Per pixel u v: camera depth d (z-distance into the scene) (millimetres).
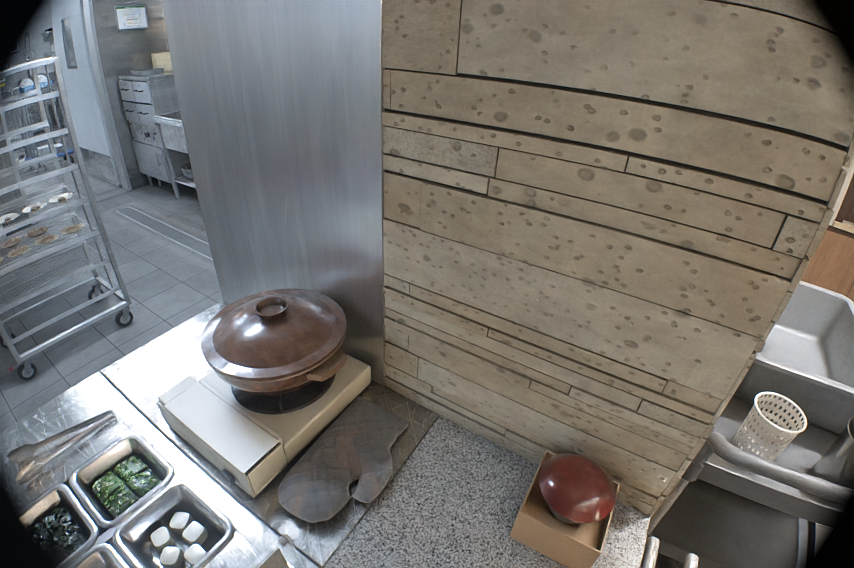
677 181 464
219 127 863
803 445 829
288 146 776
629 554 643
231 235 1021
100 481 714
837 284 1956
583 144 512
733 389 528
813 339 1162
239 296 1136
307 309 822
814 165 381
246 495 705
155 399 871
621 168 492
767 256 445
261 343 736
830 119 354
